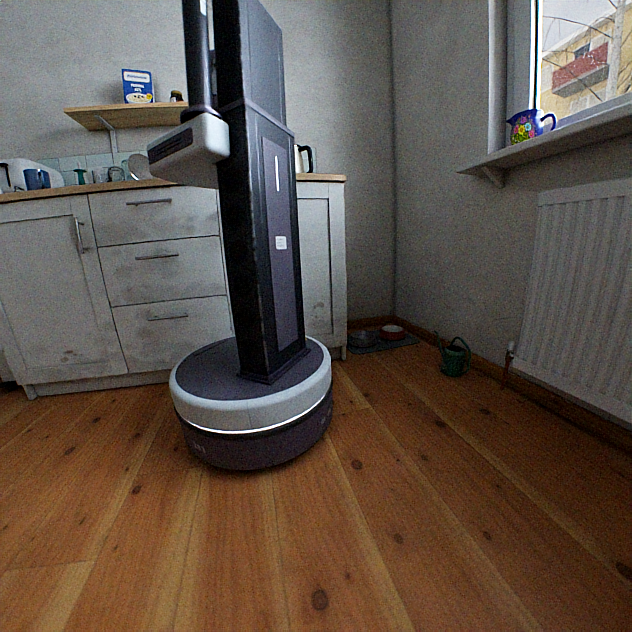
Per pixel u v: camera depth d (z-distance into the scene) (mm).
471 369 1047
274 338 615
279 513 487
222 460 564
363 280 1654
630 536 340
